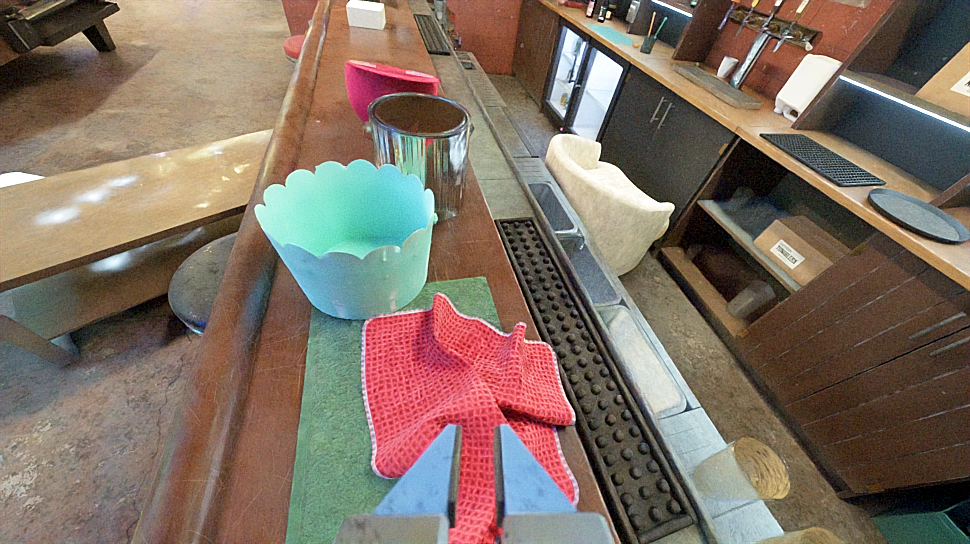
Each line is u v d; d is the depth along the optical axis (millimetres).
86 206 1280
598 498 324
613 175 1995
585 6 3278
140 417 1217
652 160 2131
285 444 317
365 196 472
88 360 1321
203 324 728
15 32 2171
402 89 627
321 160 637
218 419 307
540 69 3491
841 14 1626
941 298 1041
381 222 503
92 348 1353
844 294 1271
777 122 1677
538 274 542
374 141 480
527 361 401
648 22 2629
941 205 1227
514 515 71
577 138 1928
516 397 336
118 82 2798
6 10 2154
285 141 624
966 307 997
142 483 1094
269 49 3763
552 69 3262
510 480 82
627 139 2333
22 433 1137
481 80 1813
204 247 858
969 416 1013
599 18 2788
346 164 640
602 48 2498
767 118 1698
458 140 476
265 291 418
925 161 1412
